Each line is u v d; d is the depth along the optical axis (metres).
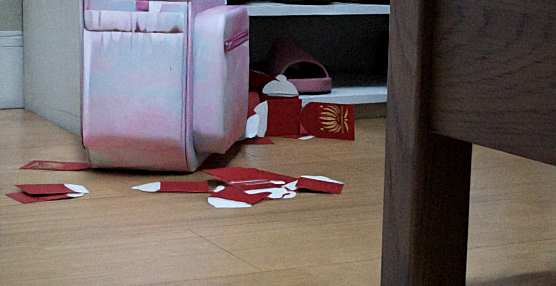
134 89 1.677
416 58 1.053
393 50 1.084
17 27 2.314
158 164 1.724
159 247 1.349
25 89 2.309
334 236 1.413
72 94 2.057
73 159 1.837
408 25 1.060
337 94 2.251
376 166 1.831
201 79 1.724
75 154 1.877
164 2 1.682
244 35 1.957
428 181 1.075
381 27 2.612
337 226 1.460
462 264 1.106
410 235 1.079
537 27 0.927
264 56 2.504
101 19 1.682
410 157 1.070
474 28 0.997
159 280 1.225
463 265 1.107
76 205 1.541
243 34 1.893
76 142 1.979
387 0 2.279
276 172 1.772
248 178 1.669
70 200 1.567
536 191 1.678
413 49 1.056
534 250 1.369
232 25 1.789
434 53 1.050
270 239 1.393
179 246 1.355
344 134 2.051
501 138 0.974
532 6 0.930
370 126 2.197
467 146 1.087
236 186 1.628
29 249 1.330
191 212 1.516
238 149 1.947
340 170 1.795
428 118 1.064
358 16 2.583
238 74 1.842
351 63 2.595
